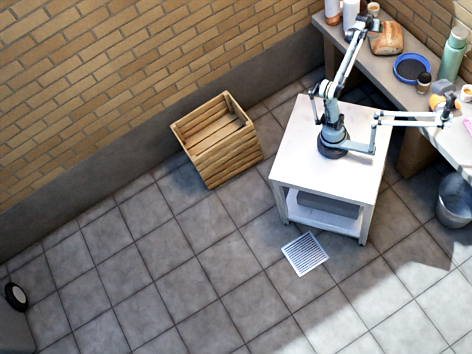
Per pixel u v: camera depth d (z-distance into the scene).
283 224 2.609
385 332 2.224
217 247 2.626
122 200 2.902
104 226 2.842
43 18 1.767
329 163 2.033
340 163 2.022
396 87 2.080
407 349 2.163
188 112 2.723
